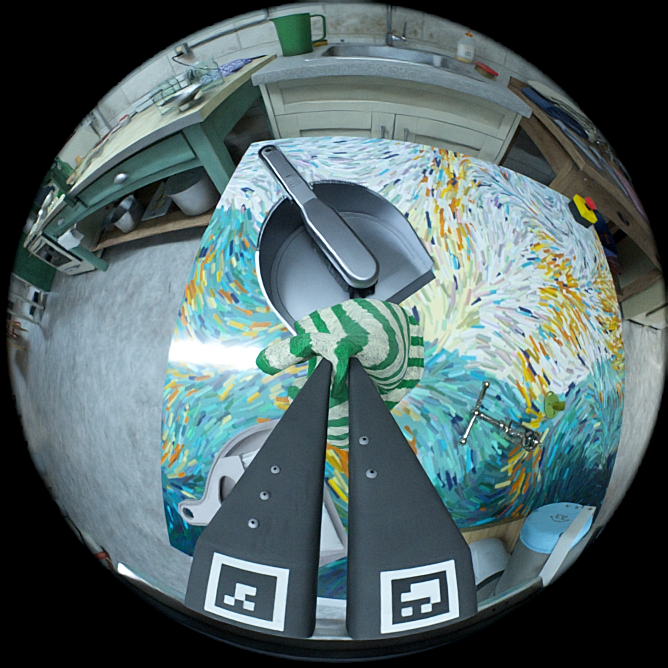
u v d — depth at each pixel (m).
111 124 0.572
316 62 0.342
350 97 0.470
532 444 0.250
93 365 1.146
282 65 0.356
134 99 0.491
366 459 0.065
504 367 0.311
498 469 0.273
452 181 0.401
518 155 0.870
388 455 0.066
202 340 0.350
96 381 1.114
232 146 1.120
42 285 1.302
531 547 0.099
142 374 1.103
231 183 0.434
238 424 0.317
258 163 0.444
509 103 0.307
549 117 0.355
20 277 0.822
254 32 0.354
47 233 0.606
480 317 0.332
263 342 0.343
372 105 0.486
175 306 1.185
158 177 0.588
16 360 1.376
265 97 0.457
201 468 0.301
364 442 0.070
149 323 1.176
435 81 0.335
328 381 0.100
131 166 0.477
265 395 0.325
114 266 1.336
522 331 0.321
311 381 0.099
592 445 0.249
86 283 1.351
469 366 0.316
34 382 1.184
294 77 0.372
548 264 0.346
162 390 1.074
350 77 0.392
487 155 0.563
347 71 0.352
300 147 0.449
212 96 0.364
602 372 0.283
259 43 0.433
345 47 0.450
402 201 0.390
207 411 0.323
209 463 0.303
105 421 1.041
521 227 0.368
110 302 1.253
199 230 1.306
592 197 0.403
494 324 0.327
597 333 0.303
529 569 0.082
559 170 0.450
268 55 0.504
